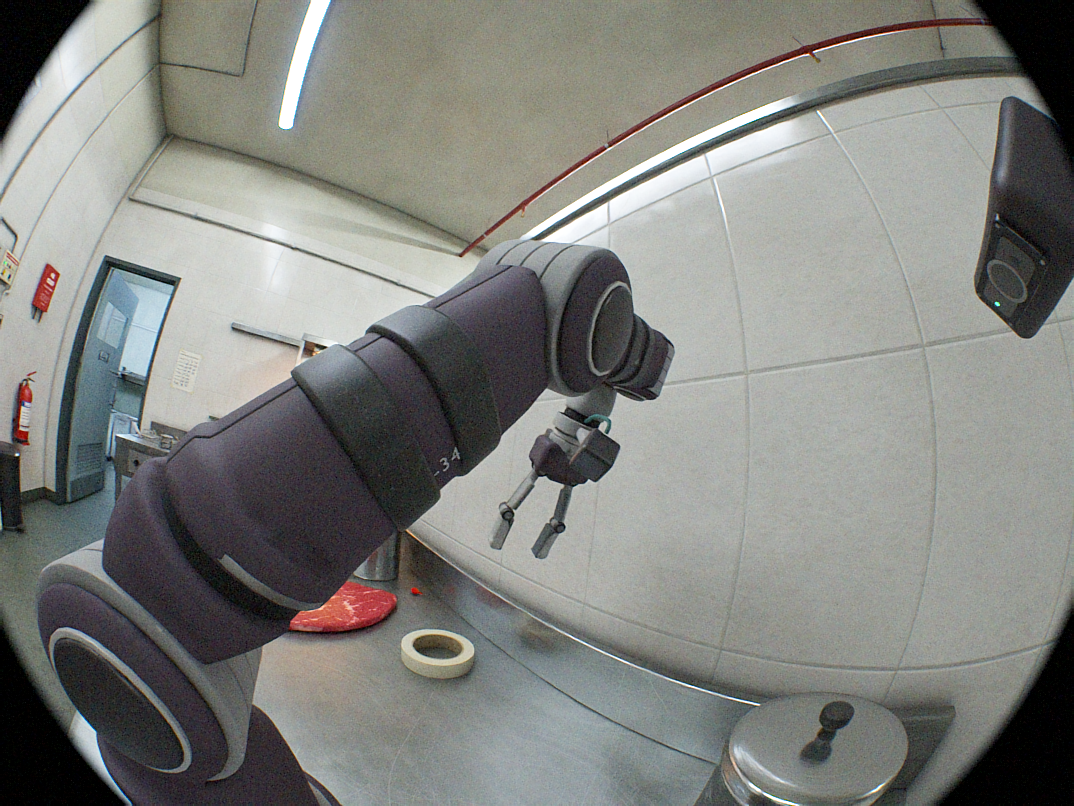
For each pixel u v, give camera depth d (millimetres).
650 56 1283
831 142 237
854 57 657
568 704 310
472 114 1882
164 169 1320
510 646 438
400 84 1579
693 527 320
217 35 652
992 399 93
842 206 236
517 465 579
